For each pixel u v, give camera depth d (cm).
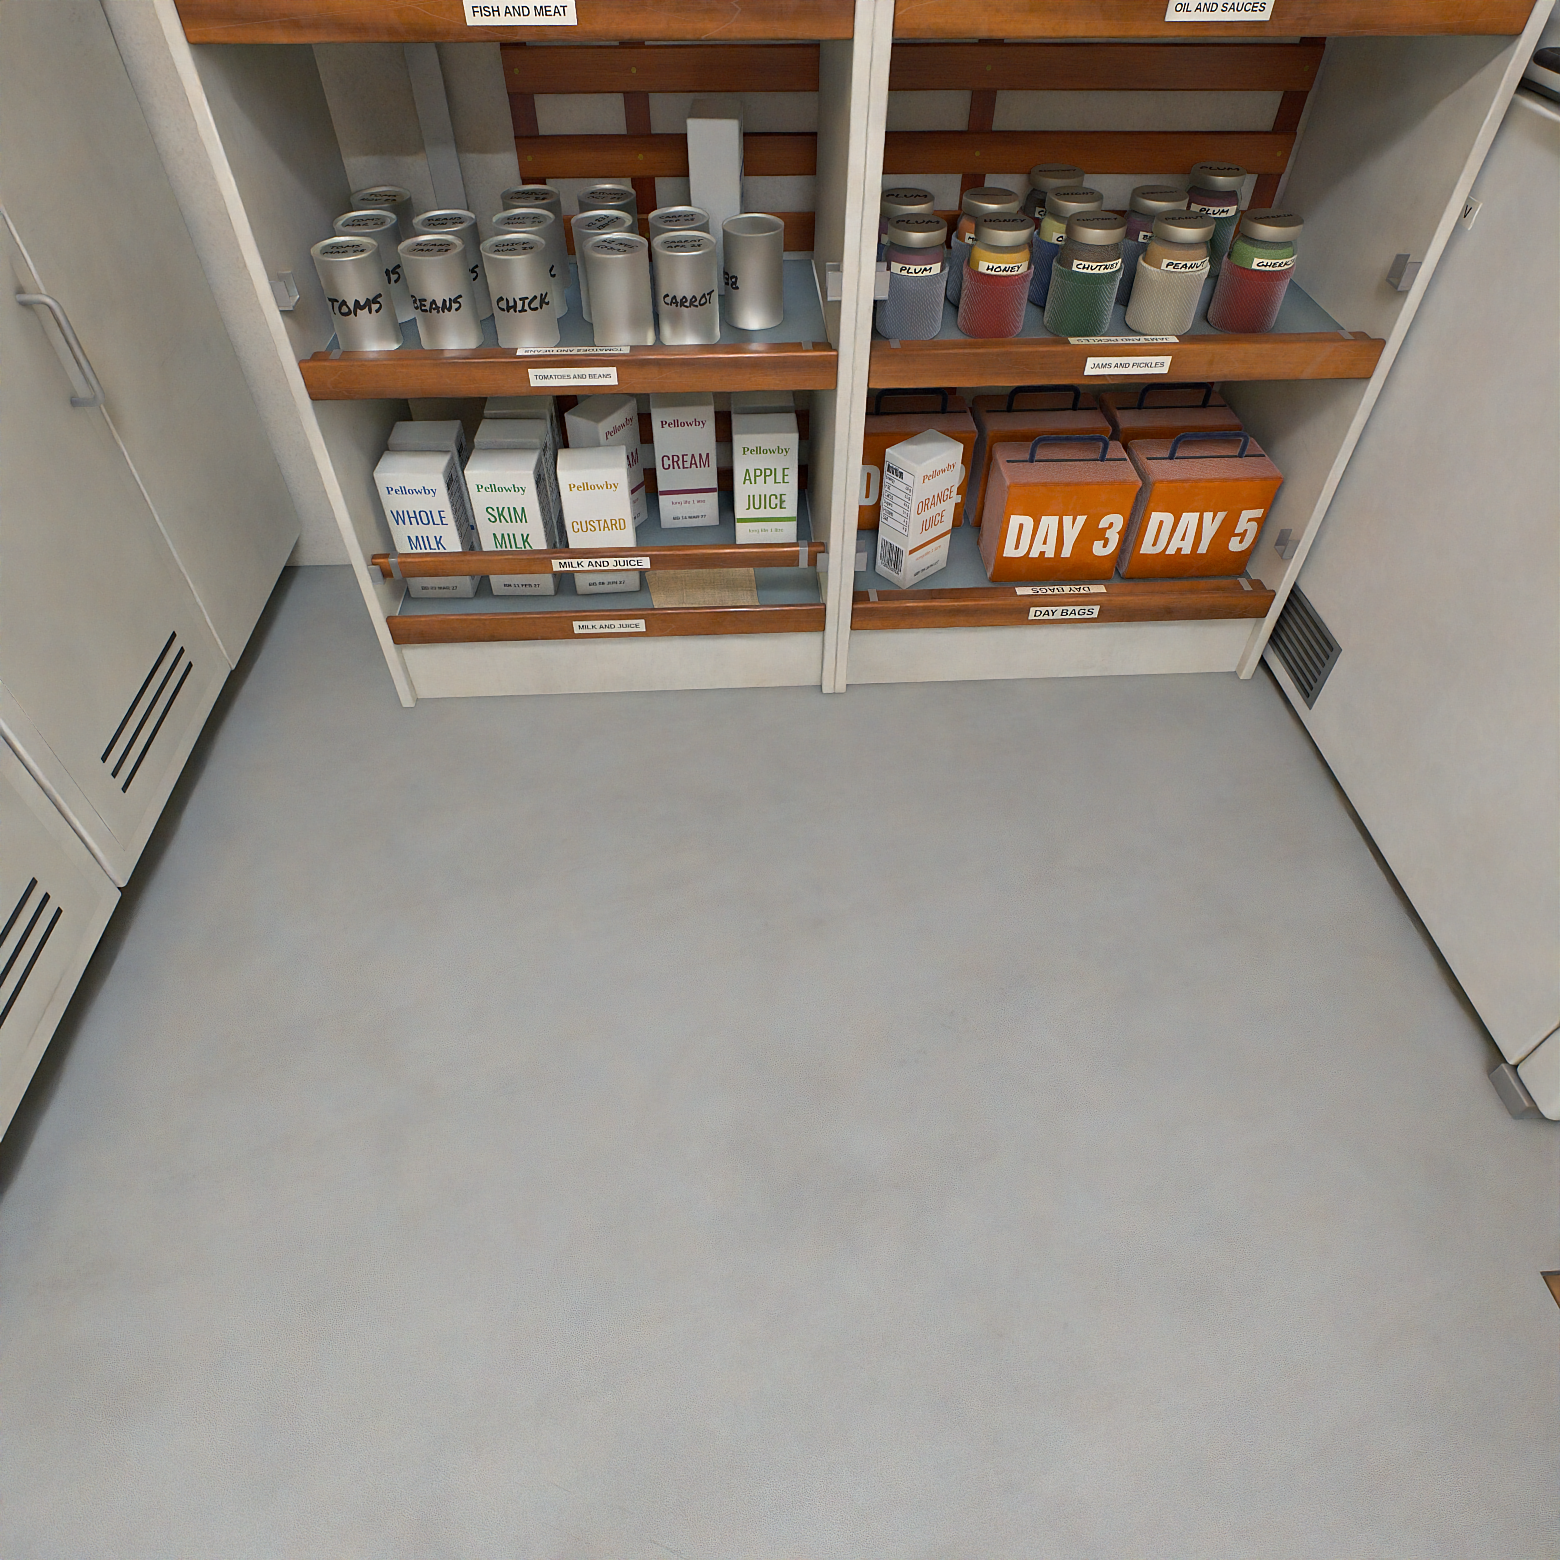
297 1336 93.2
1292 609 147.1
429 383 116.7
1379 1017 116.6
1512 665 106.3
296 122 116.7
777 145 134.2
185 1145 105.6
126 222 123.0
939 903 127.5
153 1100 109.0
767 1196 102.2
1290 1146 106.0
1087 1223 100.5
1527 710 104.5
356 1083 110.4
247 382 153.7
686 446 150.9
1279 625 150.6
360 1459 86.7
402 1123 107.3
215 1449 87.1
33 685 103.4
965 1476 86.0
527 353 117.4
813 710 152.1
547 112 130.7
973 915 126.3
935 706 152.9
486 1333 93.5
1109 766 144.3
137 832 120.6
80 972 109.3
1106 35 96.2
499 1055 112.8
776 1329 93.8
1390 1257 98.4
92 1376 90.9
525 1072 111.4
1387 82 117.9
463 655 148.1
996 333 123.2
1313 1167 104.5
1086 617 146.5
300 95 118.2
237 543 147.9
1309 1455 87.2
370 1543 82.7
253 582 152.4
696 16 93.4
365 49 124.9
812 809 138.4
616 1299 95.5
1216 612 147.4
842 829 135.9
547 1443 87.5
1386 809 127.8
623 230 120.0
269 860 131.8
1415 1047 114.0
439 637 143.0
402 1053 112.9
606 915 126.0
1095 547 145.8
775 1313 94.7
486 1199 101.9
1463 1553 82.6
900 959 121.8
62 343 110.2
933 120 133.7
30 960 101.4
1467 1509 84.6
